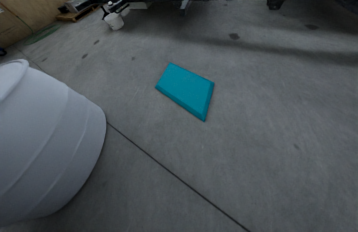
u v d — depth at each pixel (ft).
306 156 1.688
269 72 2.770
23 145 1.287
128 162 2.092
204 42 4.075
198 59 3.560
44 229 1.688
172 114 2.549
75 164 1.781
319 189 1.455
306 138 1.826
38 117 1.460
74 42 6.351
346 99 2.066
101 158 2.221
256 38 3.678
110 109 2.952
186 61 3.605
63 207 1.826
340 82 2.284
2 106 1.228
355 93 2.099
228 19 4.800
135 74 3.660
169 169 1.912
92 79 3.904
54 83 1.903
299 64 2.749
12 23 8.308
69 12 10.170
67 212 1.777
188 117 2.436
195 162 1.909
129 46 4.902
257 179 1.635
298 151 1.743
